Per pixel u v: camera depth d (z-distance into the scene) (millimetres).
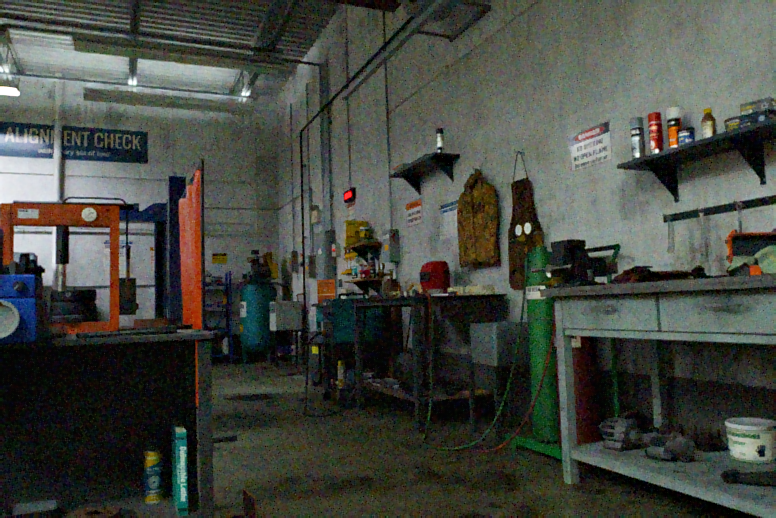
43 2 7354
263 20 7968
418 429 3951
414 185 5659
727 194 2772
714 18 2826
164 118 10183
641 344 3241
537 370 3429
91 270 9532
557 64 3873
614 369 3154
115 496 2202
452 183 5118
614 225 3424
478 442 3650
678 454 2419
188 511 2051
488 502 2544
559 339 2816
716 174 2824
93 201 9631
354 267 6817
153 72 9707
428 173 5521
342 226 7682
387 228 6376
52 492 2122
